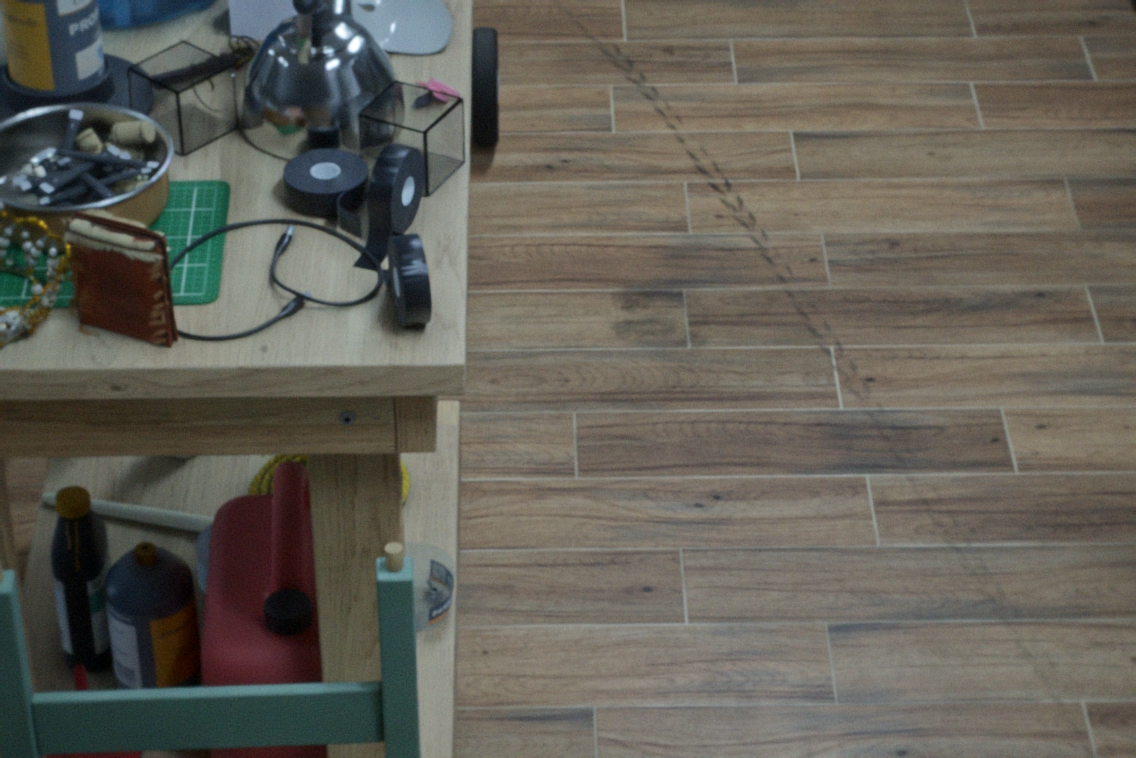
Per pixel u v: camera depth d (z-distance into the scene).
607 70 4.739
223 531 3.102
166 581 3.077
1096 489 3.808
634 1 4.936
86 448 2.659
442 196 2.801
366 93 2.841
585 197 4.414
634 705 3.465
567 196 4.417
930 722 3.436
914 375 4.024
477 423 3.935
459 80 2.989
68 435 2.650
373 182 2.697
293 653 2.940
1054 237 4.316
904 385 4.004
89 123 2.832
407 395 2.591
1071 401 3.971
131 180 2.807
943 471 3.842
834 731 3.424
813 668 3.517
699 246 4.299
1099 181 4.447
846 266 4.253
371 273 2.690
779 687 3.489
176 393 2.586
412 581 2.418
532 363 4.052
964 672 3.510
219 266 2.696
